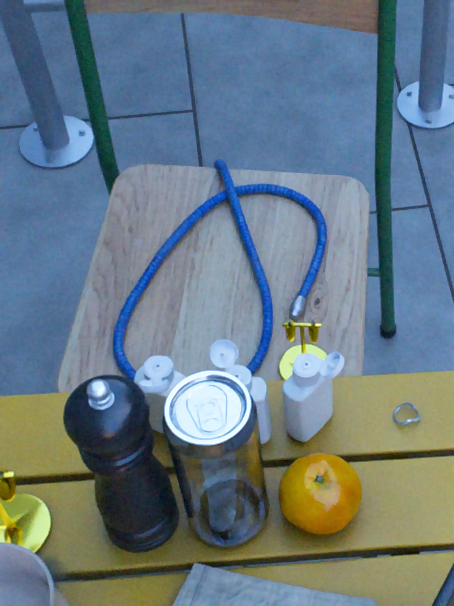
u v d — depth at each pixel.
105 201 2.051
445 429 0.997
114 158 1.504
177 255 1.422
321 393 0.944
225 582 0.900
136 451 0.810
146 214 1.458
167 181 1.492
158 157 2.119
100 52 2.270
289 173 1.512
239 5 1.357
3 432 0.974
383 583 0.913
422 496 0.958
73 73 2.232
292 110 2.209
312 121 2.195
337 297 1.398
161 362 0.912
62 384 1.307
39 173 2.080
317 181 1.506
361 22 1.352
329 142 2.165
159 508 0.880
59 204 2.041
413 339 1.913
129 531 0.885
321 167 2.127
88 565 0.910
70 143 2.119
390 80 1.396
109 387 0.786
